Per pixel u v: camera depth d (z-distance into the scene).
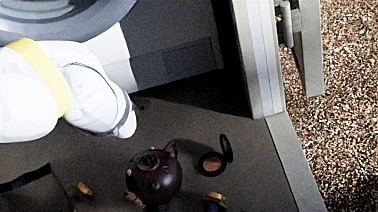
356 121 2.340
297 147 1.202
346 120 2.357
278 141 1.221
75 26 1.172
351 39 2.647
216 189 1.173
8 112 0.709
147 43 1.280
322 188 2.165
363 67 2.521
